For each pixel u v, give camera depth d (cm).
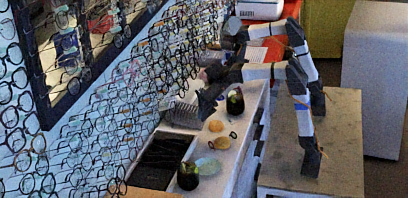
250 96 265.0
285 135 236.5
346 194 199.9
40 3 601.8
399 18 303.4
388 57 292.2
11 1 136.8
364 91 308.0
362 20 305.8
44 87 150.5
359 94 260.5
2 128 138.6
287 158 222.1
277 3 335.1
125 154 205.3
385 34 289.1
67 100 164.2
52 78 181.4
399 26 294.1
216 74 213.3
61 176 169.5
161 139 235.4
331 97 260.5
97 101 179.8
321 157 219.6
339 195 200.2
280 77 202.3
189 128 245.2
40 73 148.8
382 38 289.4
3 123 117.0
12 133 121.4
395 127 310.7
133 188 201.0
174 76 267.5
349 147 224.6
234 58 256.1
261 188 210.2
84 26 170.4
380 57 294.2
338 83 413.5
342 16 428.7
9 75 126.5
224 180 210.7
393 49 289.3
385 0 506.4
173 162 218.0
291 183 208.2
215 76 213.6
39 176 141.6
